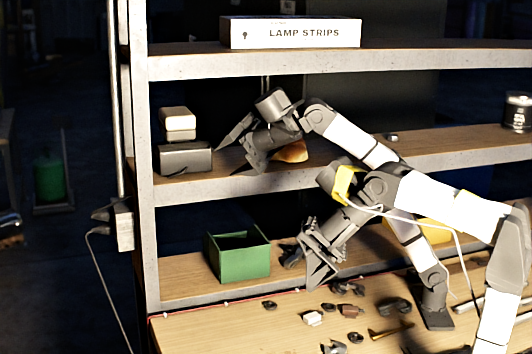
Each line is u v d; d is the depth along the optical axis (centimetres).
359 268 160.0
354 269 159.5
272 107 119.4
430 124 333.6
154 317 136.6
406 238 132.2
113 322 278.1
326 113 119.8
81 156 525.0
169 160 132.5
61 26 1191.0
